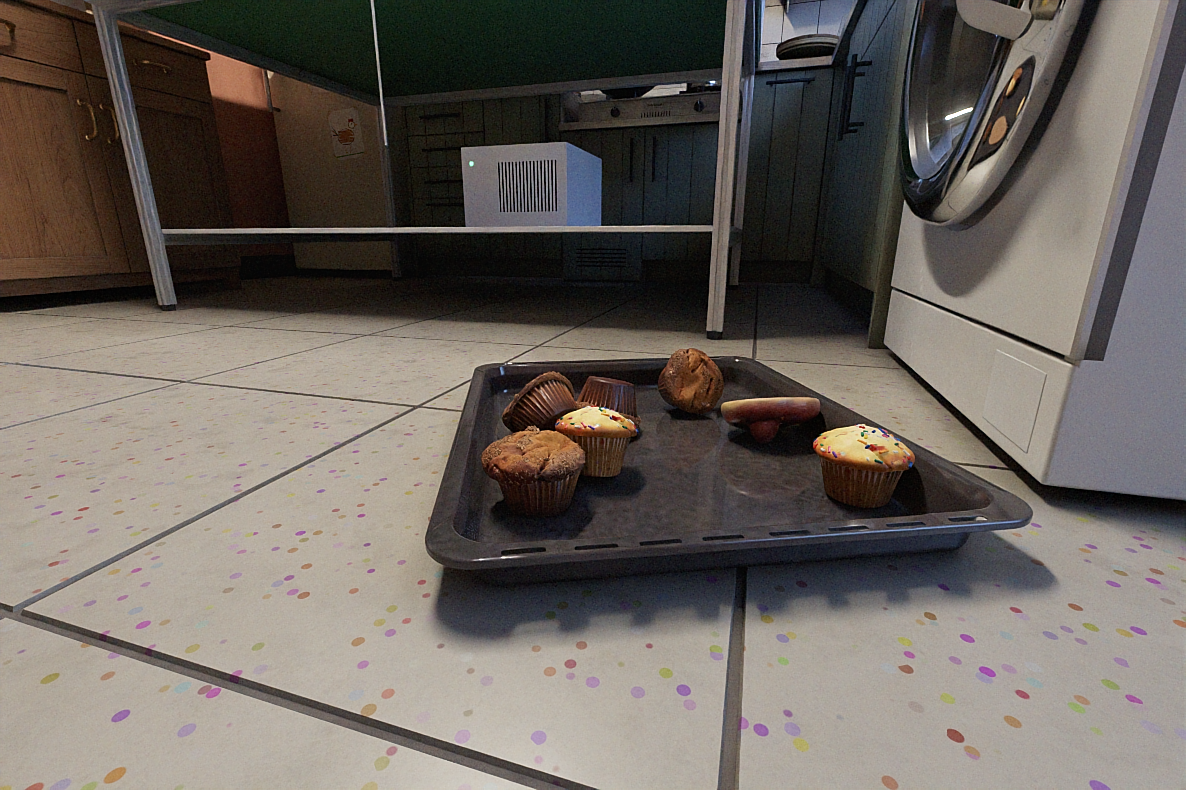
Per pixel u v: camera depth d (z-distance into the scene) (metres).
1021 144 0.480
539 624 0.297
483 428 0.526
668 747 0.225
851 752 0.223
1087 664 0.268
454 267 2.677
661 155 2.186
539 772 0.216
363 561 0.354
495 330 1.209
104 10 1.321
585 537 0.380
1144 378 0.385
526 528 0.391
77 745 0.227
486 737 0.230
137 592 0.324
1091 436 0.405
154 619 0.301
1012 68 0.445
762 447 0.539
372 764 0.218
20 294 1.512
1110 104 0.374
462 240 2.554
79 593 0.323
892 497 0.434
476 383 0.629
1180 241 0.360
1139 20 0.352
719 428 0.592
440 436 0.573
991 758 0.220
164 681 0.259
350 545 0.372
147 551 0.366
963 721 0.237
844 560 0.354
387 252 2.599
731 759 0.223
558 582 0.332
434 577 0.337
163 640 0.285
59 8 1.512
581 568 0.322
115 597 0.319
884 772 0.215
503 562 0.288
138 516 0.412
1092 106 0.395
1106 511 0.415
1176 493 0.398
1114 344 0.385
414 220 2.605
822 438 0.436
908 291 0.830
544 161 1.379
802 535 0.309
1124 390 0.391
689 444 0.547
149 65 1.754
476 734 0.231
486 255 2.538
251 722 0.237
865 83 1.293
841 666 0.267
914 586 0.328
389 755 0.222
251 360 0.925
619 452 0.453
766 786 0.209
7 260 1.462
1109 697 0.249
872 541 0.343
